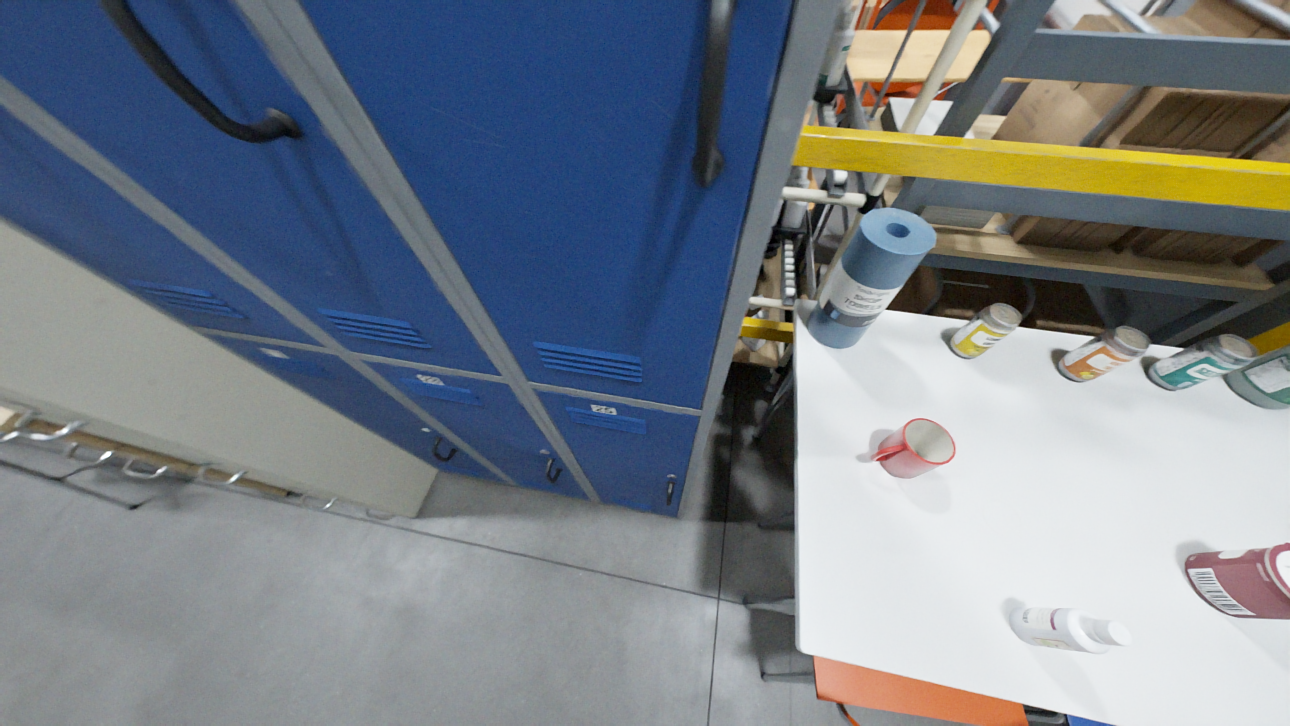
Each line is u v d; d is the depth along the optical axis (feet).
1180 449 2.357
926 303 4.038
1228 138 2.193
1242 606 1.818
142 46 0.659
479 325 1.524
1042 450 2.367
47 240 1.601
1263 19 2.372
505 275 1.220
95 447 3.317
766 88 0.656
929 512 2.185
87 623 4.009
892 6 7.378
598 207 0.930
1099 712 1.723
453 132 0.836
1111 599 1.950
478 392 2.143
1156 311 3.838
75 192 1.282
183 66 0.825
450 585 4.141
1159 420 2.459
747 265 0.995
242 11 0.717
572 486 3.882
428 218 1.076
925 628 1.898
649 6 0.594
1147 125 2.216
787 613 2.703
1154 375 2.580
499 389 2.046
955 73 5.096
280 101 0.852
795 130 0.703
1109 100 2.402
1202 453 2.341
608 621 3.946
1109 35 1.859
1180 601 1.940
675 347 1.383
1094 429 2.434
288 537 4.425
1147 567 2.023
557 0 0.609
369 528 4.463
